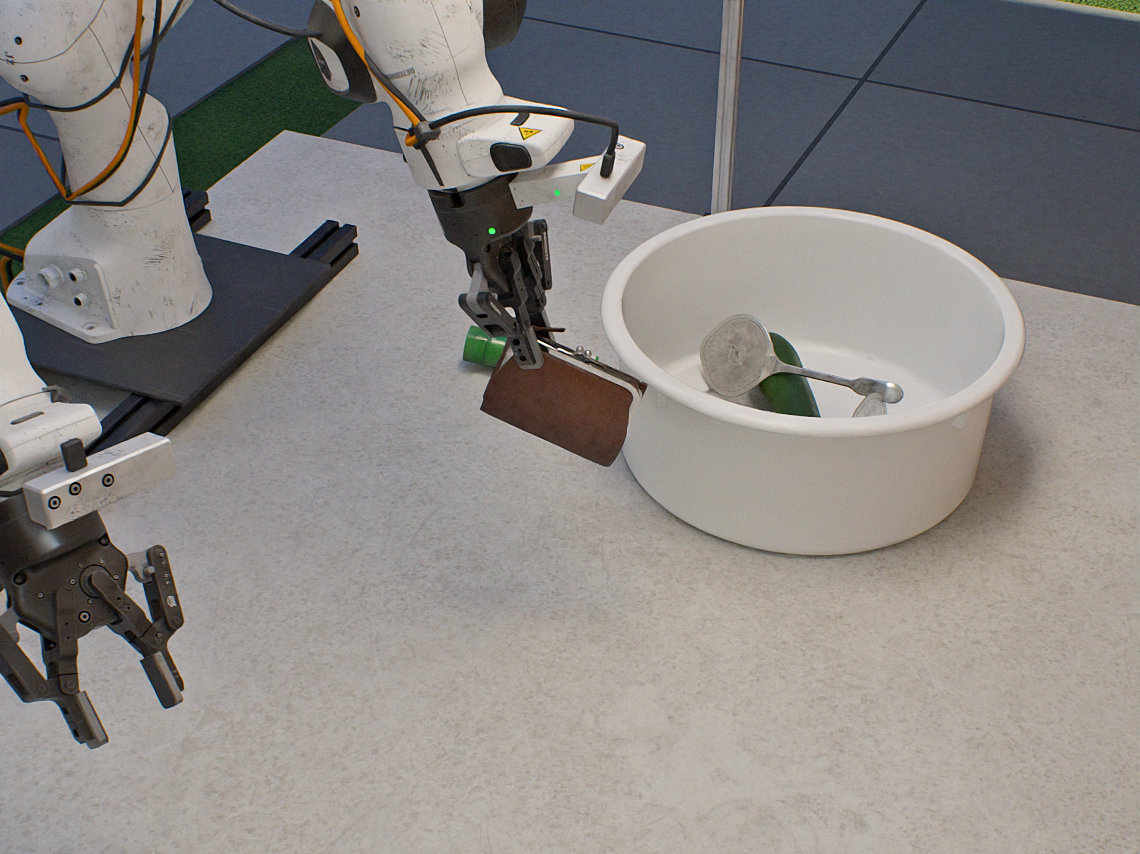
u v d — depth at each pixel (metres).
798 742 1.342
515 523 1.567
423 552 1.533
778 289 1.767
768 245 1.735
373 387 1.749
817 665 1.413
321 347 1.811
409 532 1.556
